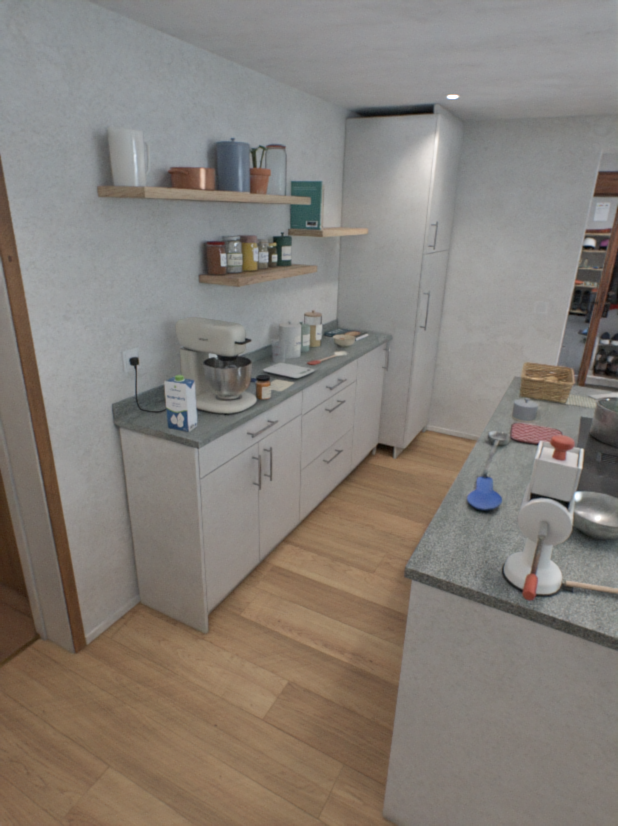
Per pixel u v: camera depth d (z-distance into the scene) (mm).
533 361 3798
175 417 1924
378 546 2830
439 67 2240
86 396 1907
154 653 2115
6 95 1457
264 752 1743
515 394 2433
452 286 3903
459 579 1193
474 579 1194
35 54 1505
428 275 3412
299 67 2301
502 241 3644
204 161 2207
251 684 1990
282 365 2718
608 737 1120
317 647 2166
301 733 1809
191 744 1762
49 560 1951
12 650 2111
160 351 2200
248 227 2573
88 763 1693
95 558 2107
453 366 4093
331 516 3094
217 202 2332
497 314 3814
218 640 2187
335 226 3406
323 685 1994
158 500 2082
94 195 1769
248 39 1937
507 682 1199
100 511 2080
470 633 1205
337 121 3151
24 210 1567
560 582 1161
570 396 2417
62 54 1575
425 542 1323
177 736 1787
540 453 1179
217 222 2359
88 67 1657
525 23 1698
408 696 1360
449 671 1269
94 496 2036
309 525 3000
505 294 3744
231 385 2076
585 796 1196
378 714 1885
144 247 2009
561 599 1139
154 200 2007
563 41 1863
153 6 1641
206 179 1970
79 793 1606
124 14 1717
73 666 2045
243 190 2229
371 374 3412
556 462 1070
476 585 1175
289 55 2125
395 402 3686
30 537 1965
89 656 2093
